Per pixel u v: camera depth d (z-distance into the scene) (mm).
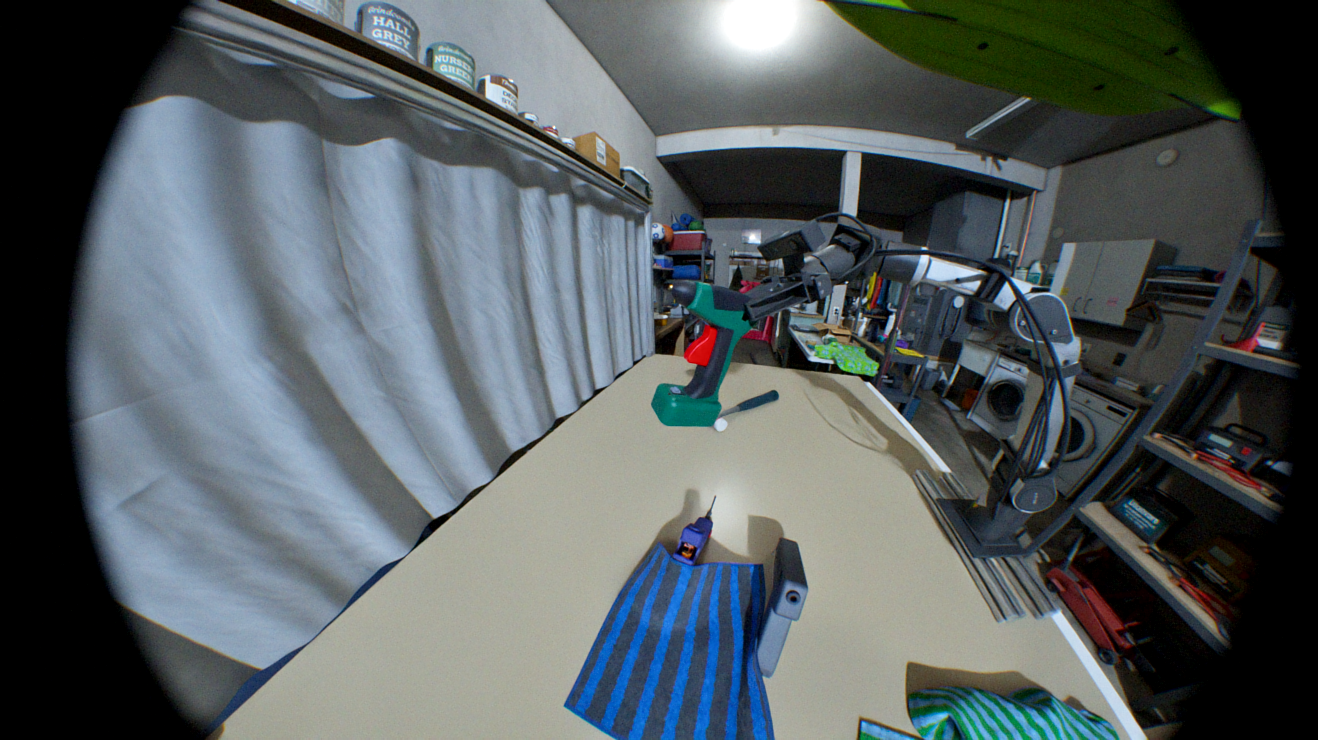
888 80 1008
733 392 839
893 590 229
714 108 1711
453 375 343
